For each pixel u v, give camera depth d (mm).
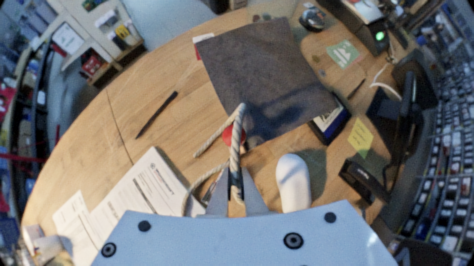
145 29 1495
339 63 312
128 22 910
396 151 220
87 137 257
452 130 715
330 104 264
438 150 929
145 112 273
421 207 765
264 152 265
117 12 763
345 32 352
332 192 252
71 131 257
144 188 236
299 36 328
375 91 308
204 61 294
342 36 345
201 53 298
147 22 1528
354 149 271
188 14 1550
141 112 273
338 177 258
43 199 200
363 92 303
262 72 293
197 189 248
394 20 476
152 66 296
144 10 1603
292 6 361
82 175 237
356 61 322
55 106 1244
